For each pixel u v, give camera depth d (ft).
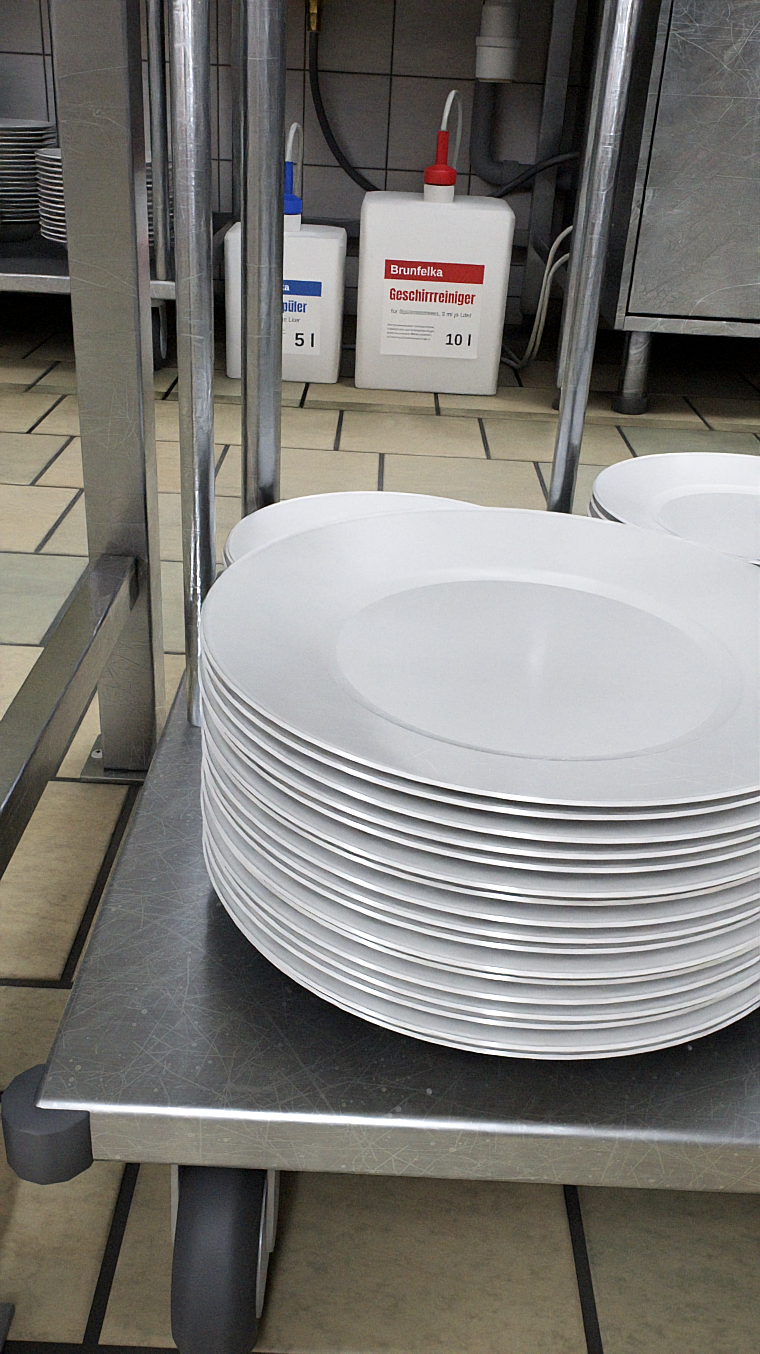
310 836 1.234
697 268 5.468
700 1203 1.773
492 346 5.938
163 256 5.666
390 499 2.438
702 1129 1.268
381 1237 1.694
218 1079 1.294
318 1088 1.290
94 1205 1.716
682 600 1.623
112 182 2.123
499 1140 1.261
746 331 5.599
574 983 1.208
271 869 1.323
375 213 5.646
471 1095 1.292
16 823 1.699
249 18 2.012
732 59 5.062
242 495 2.434
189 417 1.718
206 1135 1.265
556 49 6.787
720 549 2.030
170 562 3.877
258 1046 1.340
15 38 7.039
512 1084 1.309
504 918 1.164
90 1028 1.351
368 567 1.660
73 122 2.078
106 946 1.475
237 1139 1.267
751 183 5.293
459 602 1.616
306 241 5.777
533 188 7.181
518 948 1.189
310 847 1.261
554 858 1.165
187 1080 1.290
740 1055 1.366
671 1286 1.649
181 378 1.698
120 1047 1.327
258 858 1.340
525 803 1.138
